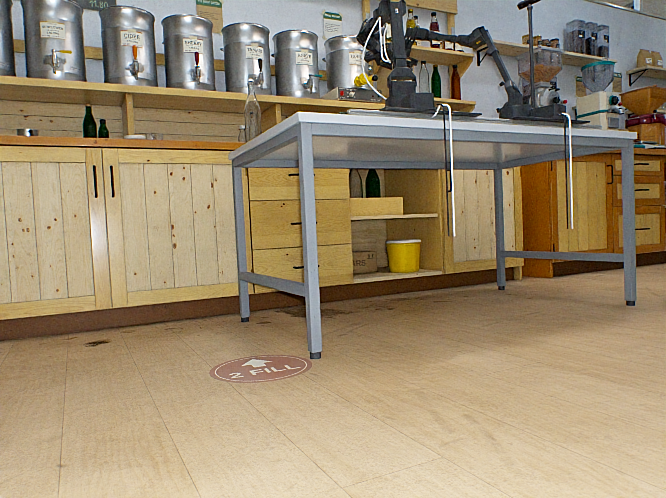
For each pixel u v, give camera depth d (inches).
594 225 134.10
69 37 91.90
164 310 90.85
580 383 46.64
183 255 89.66
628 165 83.38
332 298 105.76
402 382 49.56
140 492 30.53
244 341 71.47
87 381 54.94
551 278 127.87
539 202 129.55
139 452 36.23
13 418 44.35
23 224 78.72
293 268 98.71
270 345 68.23
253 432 38.94
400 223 129.35
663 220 147.24
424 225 120.55
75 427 41.60
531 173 131.21
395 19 71.79
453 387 47.31
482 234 120.23
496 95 152.69
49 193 80.21
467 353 59.25
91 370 59.48
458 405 42.61
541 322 74.74
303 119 58.12
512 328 71.61
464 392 45.78
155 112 108.78
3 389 53.30
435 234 117.09
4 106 96.53
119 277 84.82
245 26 105.97
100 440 38.69
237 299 96.77
